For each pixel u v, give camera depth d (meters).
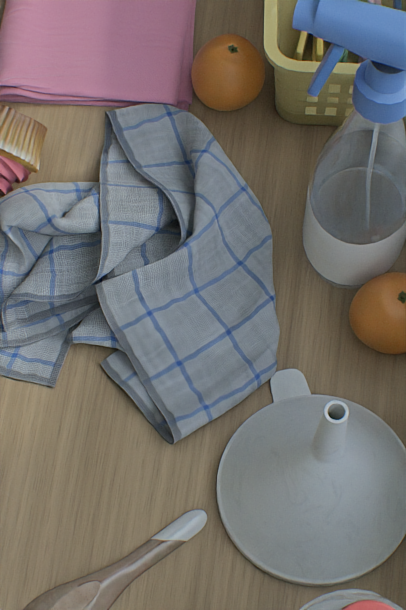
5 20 0.868
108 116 0.837
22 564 0.705
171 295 0.757
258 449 0.699
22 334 0.765
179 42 0.858
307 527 0.675
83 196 0.791
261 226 0.786
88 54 0.857
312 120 0.828
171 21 0.867
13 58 0.845
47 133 0.835
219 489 0.716
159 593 0.697
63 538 0.712
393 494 0.695
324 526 0.674
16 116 0.769
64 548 0.709
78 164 0.824
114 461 0.732
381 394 0.749
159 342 0.744
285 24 0.872
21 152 0.771
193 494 0.723
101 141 0.832
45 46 0.859
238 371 0.741
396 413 0.744
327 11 0.605
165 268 0.747
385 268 0.767
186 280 0.761
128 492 0.724
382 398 0.748
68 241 0.775
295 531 0.679
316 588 0.697
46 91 0.840
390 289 0.725
